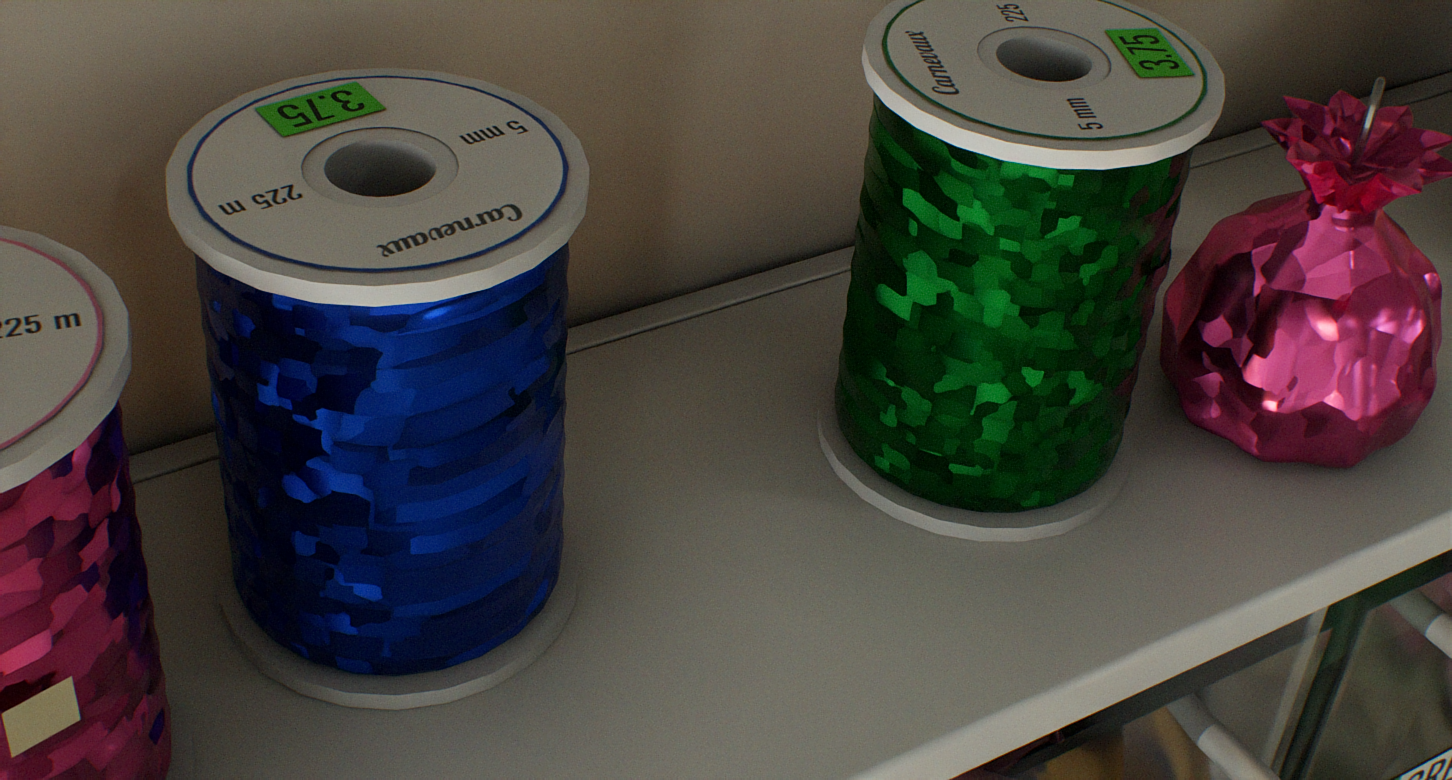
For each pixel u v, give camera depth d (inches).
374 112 13.84
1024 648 15.52
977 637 15.58
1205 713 19.57
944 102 14.58
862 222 16.12
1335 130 17.07
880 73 14.91
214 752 14.06
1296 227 17.05
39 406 10.92
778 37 18.16
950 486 16.40
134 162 15.24
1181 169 15.08
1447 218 21.48
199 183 12.92
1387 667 21.84
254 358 12.93
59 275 11.96
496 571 14.28
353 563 13.77
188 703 14.42
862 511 16.74
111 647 12.18
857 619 15.65
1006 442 16.04
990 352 15.50
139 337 16.19
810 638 15.44
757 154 18.88
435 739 14.31
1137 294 15.60
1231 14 21.63
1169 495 17.21
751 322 18.92
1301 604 16.62
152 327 16.21
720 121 18.37
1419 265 17.19
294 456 13.27
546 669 14.96
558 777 14.09
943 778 14.93
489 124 13.82
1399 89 23.95
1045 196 14.54
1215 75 15.28
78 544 11.46
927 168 14.88
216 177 12.99
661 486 16.82
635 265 18.83
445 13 16.02
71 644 11.75
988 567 16.27
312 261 12.27
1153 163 14.66
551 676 14.90
